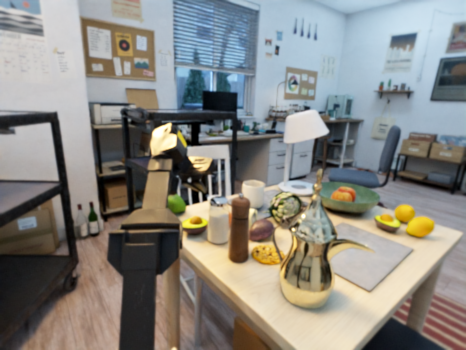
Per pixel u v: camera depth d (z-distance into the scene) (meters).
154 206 0.456
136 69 2.764
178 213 0.946
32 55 1.743
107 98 2.670
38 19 1.720
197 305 1.187
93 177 2.161
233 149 2.011
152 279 0.337
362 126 4.787
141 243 0.367
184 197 3.152
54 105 1.883
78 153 2.051
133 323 0.323
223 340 1.284
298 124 1.095
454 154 3.503
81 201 2.148
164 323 1.370
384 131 4.466
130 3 2.588
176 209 0.904
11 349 1.204
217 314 1.441
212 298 1.557
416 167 4.202
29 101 1.792
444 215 2.881
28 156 1.861
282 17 3.821
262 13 3.589
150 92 2.896
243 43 3.584
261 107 3.989
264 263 0.664
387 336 0.803
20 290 1.297
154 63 2.856
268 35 3.743
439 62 3.773
